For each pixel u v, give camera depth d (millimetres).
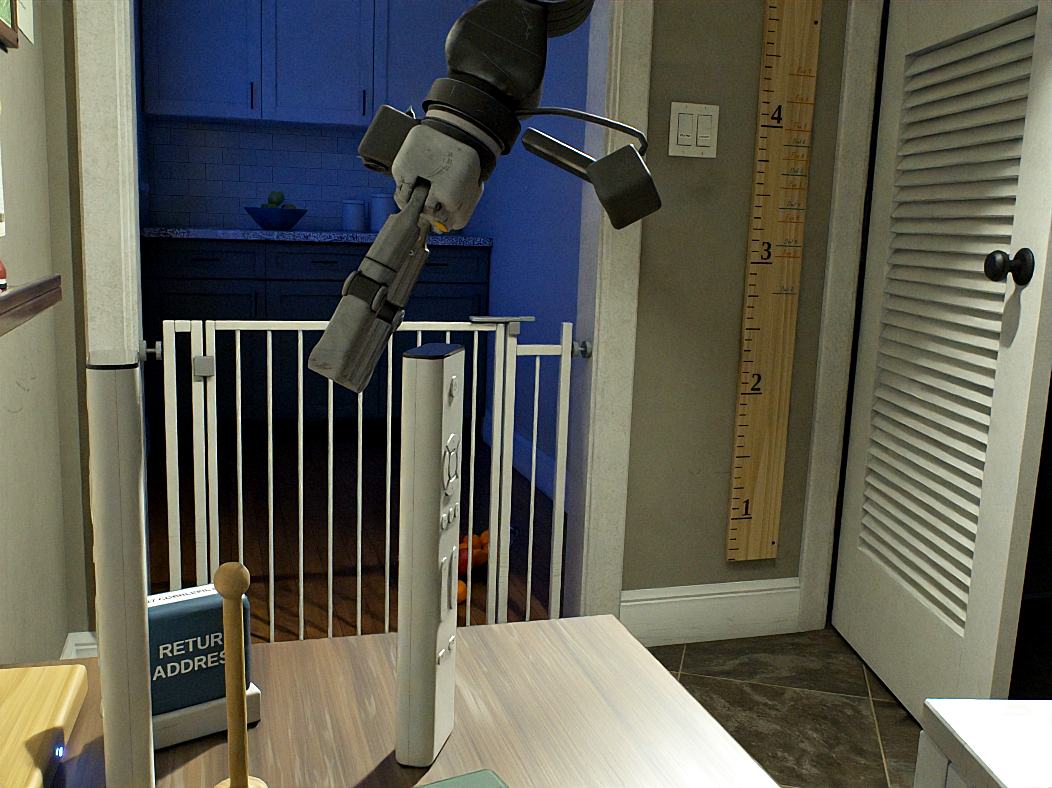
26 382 1613
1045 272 1623
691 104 2177
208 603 432
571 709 476
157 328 4074
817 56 2231
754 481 2381
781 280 2305
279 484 3680
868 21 2255
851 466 2421
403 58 4433
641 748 443
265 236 4097
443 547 412
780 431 2377
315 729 449
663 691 498
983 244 1843
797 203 2282
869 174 3905
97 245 1875
